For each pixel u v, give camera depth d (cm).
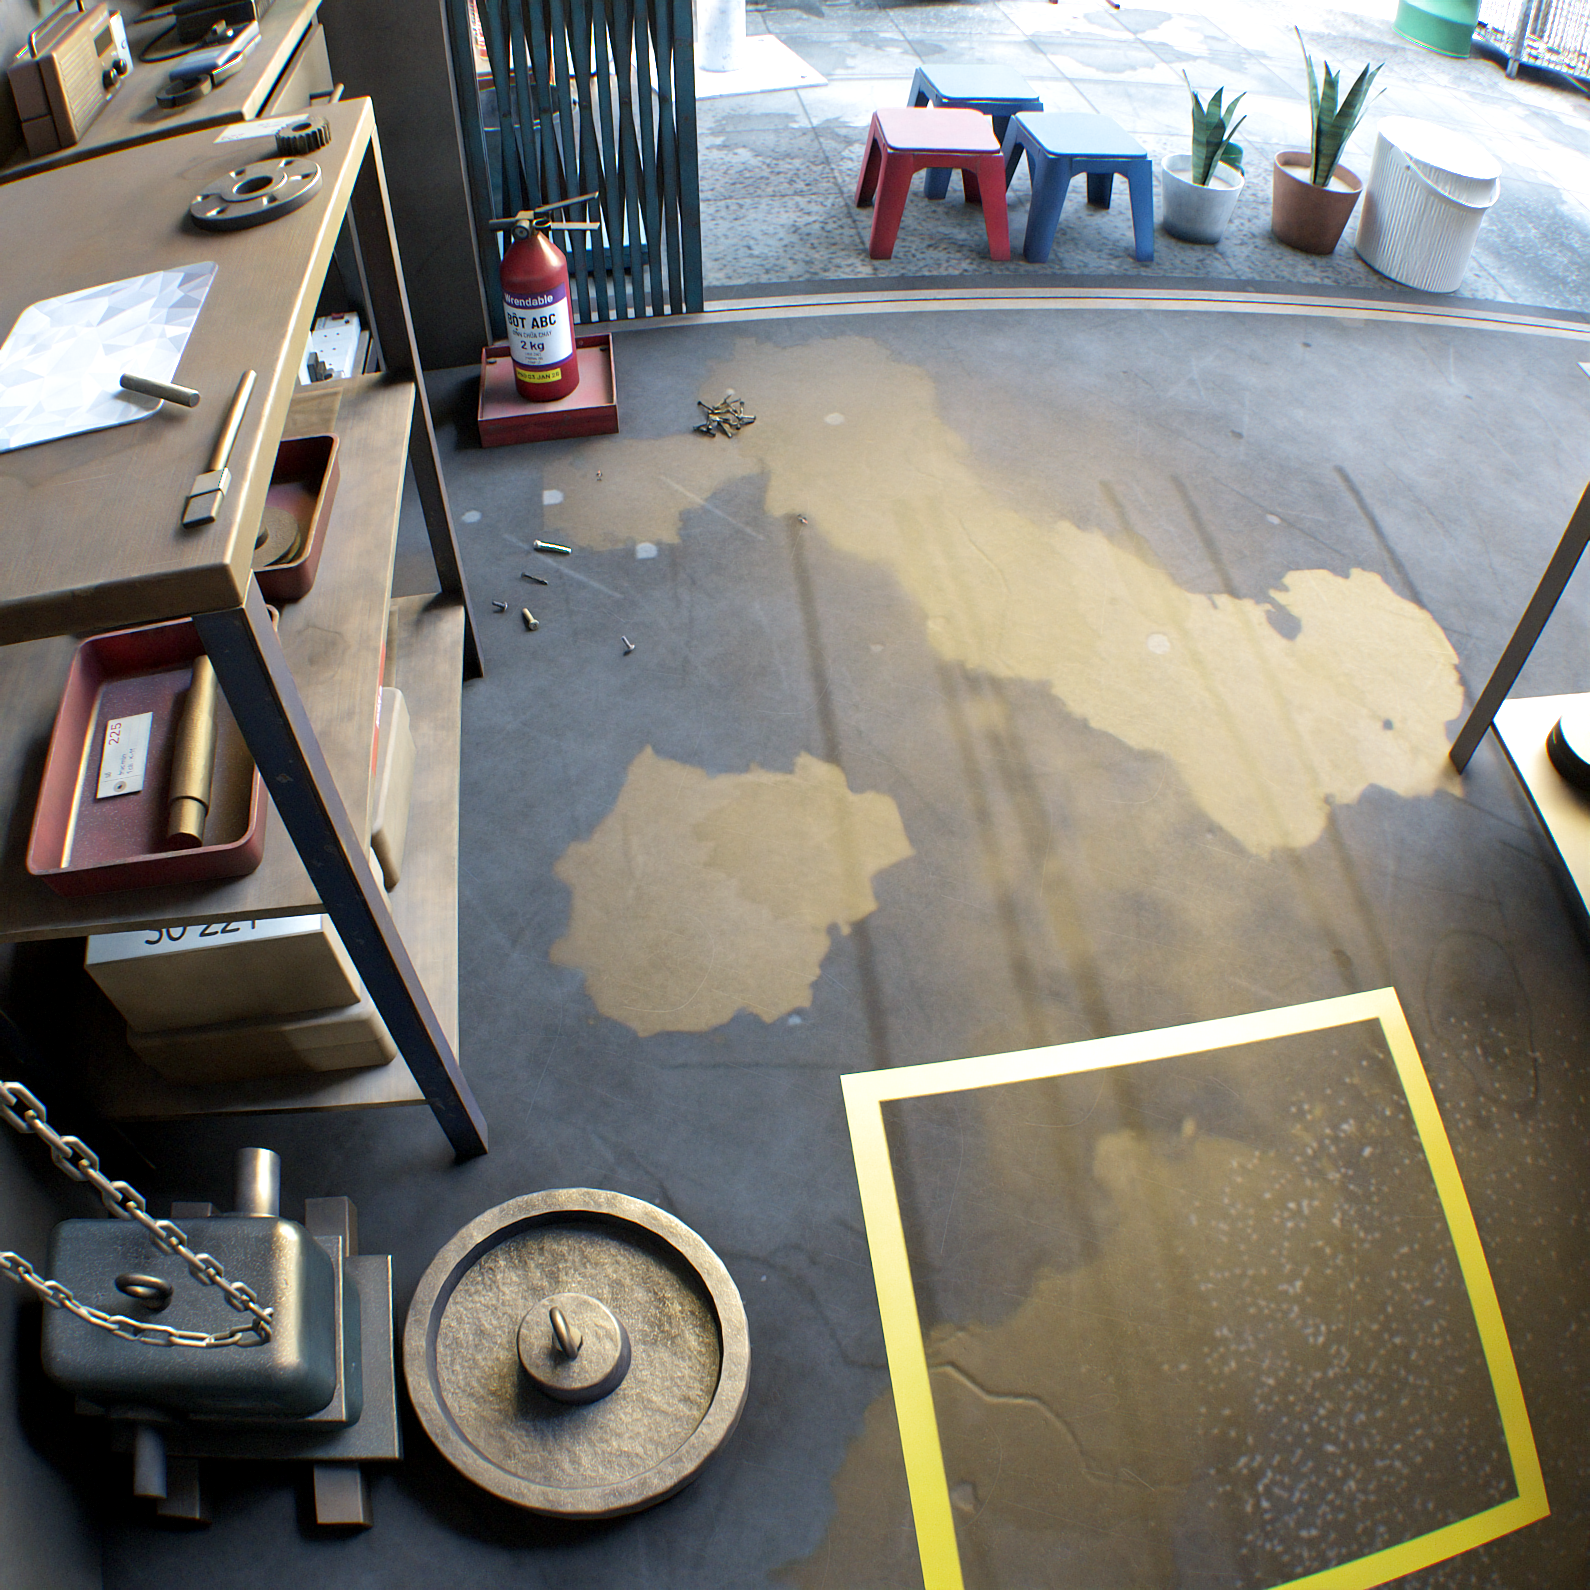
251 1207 112.3
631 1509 108.9
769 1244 130.1
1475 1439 111.4
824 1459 116.0
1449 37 371.4
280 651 78.2
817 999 147.5
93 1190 127.5
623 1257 124.3
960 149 228.8
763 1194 133.5
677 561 191.2
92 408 78.6
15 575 68.7
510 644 181.5
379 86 177.4
